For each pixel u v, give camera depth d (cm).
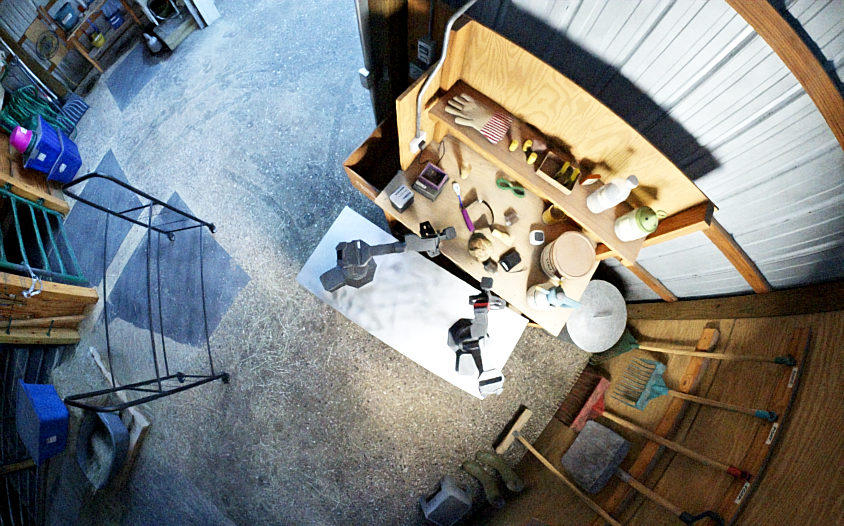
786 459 46.1
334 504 174.1
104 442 128.2
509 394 212.0
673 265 154.6
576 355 223.7
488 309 113.4
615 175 109.0
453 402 207.0
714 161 89.6
